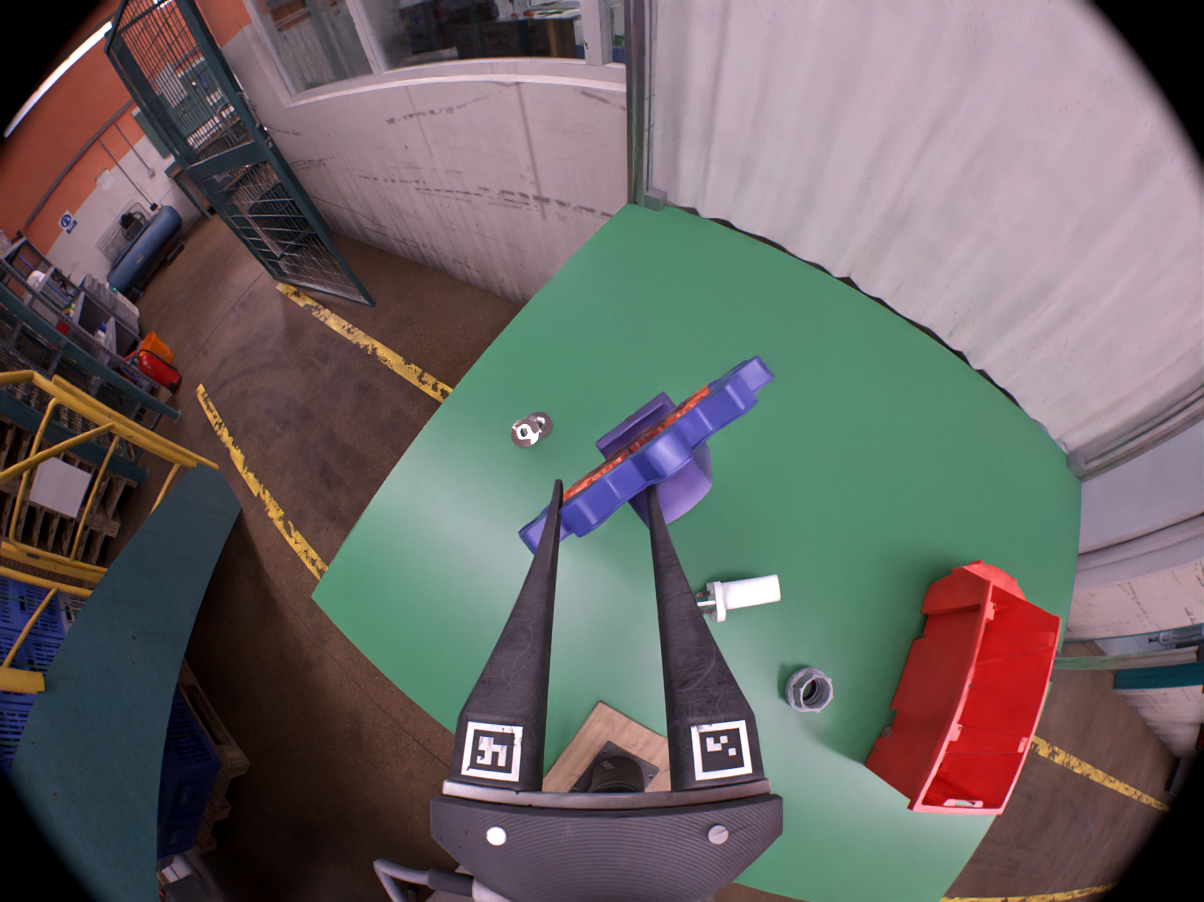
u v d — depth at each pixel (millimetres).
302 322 1856
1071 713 777
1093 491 775
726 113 507
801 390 585
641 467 175
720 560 505
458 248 1564
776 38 341
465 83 739
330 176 1506
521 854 69
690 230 727
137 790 180
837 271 658
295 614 1290
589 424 585
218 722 1070
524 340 647
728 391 172
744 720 102
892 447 541
